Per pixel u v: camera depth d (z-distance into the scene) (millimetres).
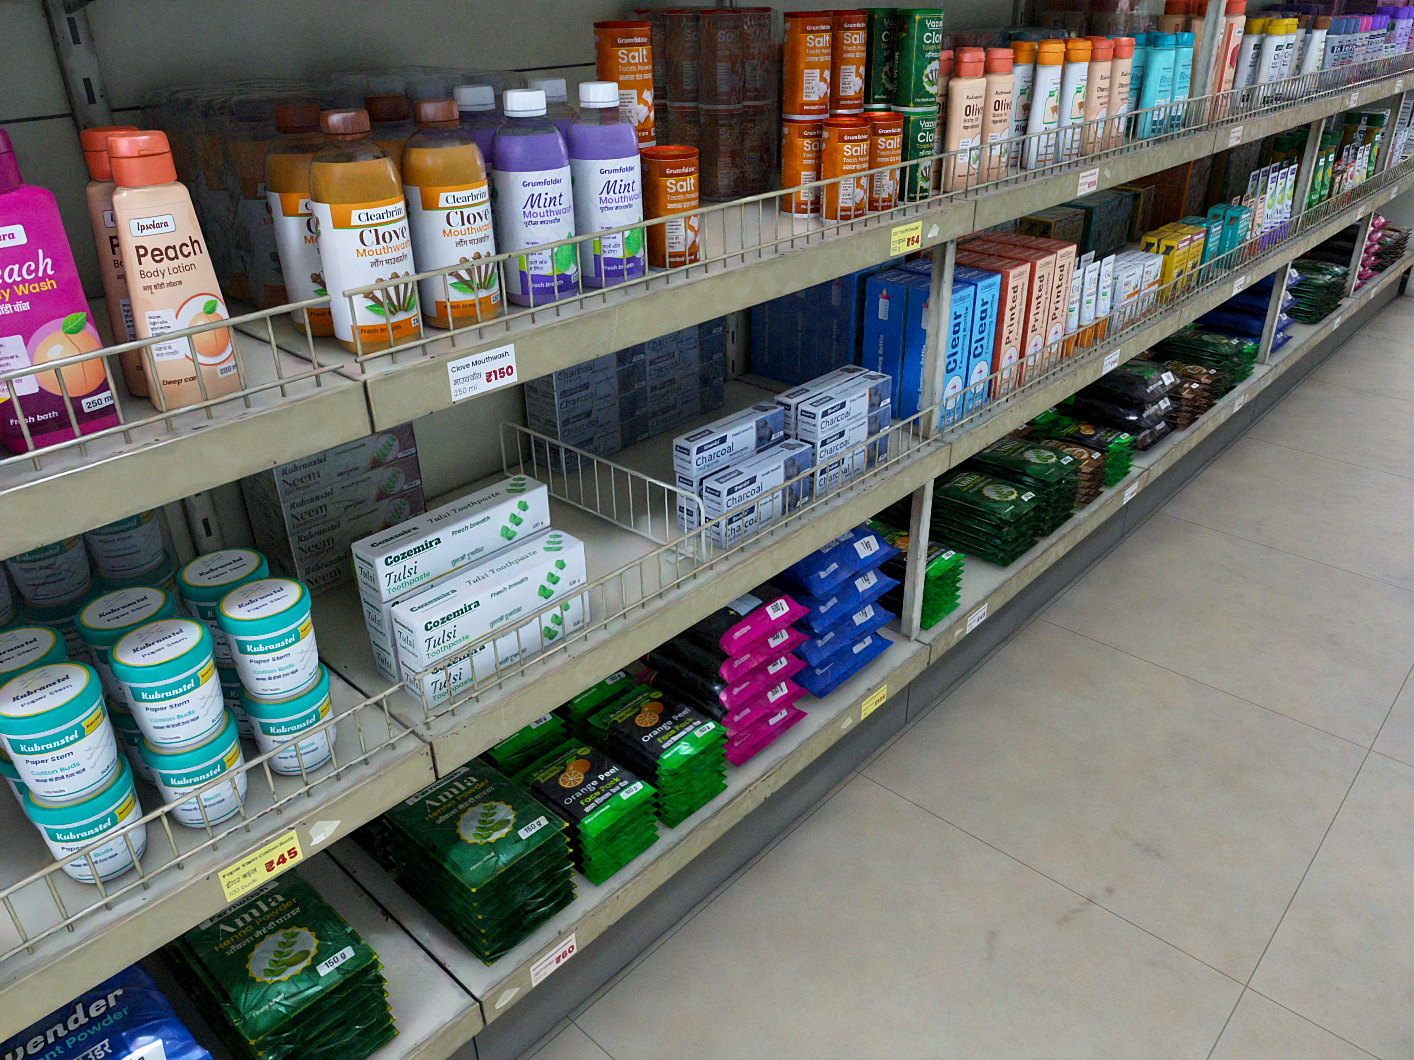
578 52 1310
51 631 784
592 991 1286
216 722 799
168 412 670
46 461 637
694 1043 1230
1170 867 1460
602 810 1202
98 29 918
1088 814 1556
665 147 1012
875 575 1551
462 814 1136
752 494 1222
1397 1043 1209
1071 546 1985
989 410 1581
